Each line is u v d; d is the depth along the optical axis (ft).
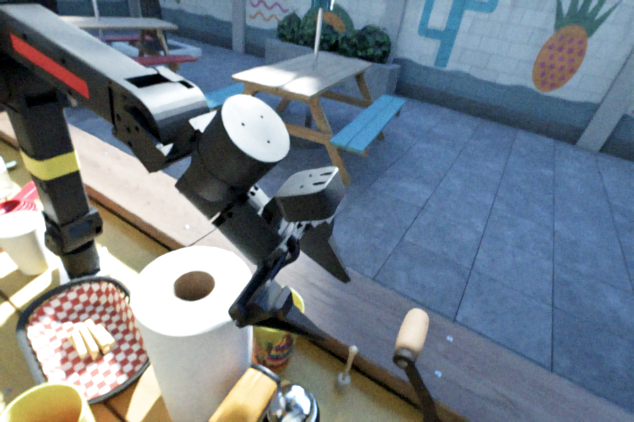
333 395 1.645
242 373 1.330
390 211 8.773
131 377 1.518
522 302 6.635
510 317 6.277
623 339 6.148
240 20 21.505
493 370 1.677
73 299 1.831
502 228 8.755
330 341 1.746
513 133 15.481
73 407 1.243
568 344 5.911
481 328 5.986
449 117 16.261
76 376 1.558
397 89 18.434
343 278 1.252
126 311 1.805
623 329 6.359
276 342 1.505
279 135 0.879
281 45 18.647
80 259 1.919
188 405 1.271
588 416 1.534
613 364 5.668
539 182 11.393
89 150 3.004
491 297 6.648
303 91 8.141
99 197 2.541
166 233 2.225
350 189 9.454
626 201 11.011
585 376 5.417
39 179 1.527
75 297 1.837
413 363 0.991
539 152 13.830
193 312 1.065
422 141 13.172
